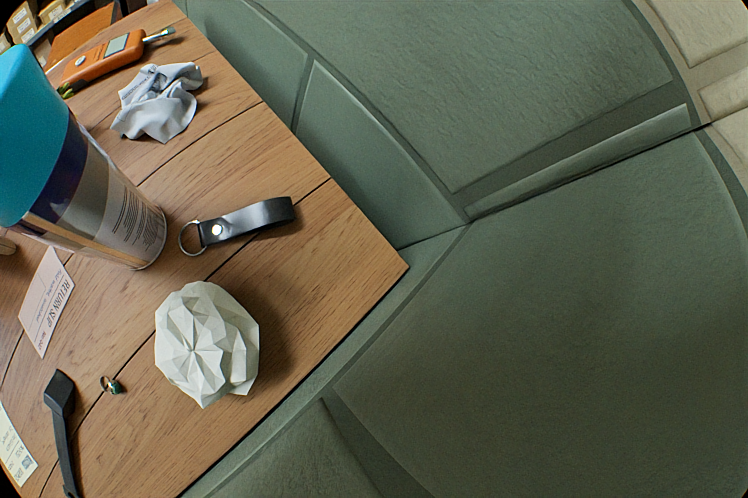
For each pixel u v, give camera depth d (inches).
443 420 3.20
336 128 11.48
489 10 4.13
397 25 5.92
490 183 8.10
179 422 5.88
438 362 4.51
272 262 8.45
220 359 5.22
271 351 7.85
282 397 7.64
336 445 4.10
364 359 6.80
